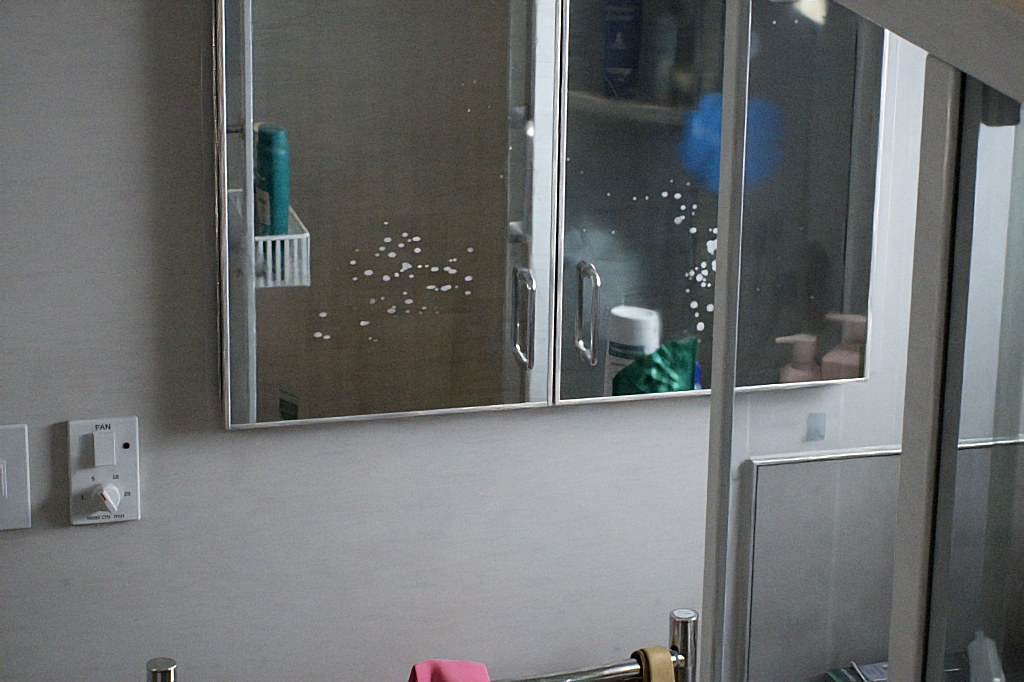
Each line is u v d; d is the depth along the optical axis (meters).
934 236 1.574
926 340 1.595
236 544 3.106
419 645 3.201
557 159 3.041
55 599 3.071
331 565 3.143
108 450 3.019
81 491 3.031
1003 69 1.471
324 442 3.097
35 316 2.969
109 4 2.890
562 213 3.050
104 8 2.890
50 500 3.035
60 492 3.035
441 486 3.149
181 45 2.922
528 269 3.059
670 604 3.269
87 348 2.994
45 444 3.014
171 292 3.000
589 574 3.230
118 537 3.068
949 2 1.531
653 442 3.200
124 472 3.037
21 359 2.979
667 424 3.198
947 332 1.583
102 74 2.910
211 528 3.093
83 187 2.940
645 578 3.250
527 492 3.178
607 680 3.138
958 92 1.542
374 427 3.107
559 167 3.036
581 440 3.176
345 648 3.179
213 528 3.093
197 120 2.950
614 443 3.188
